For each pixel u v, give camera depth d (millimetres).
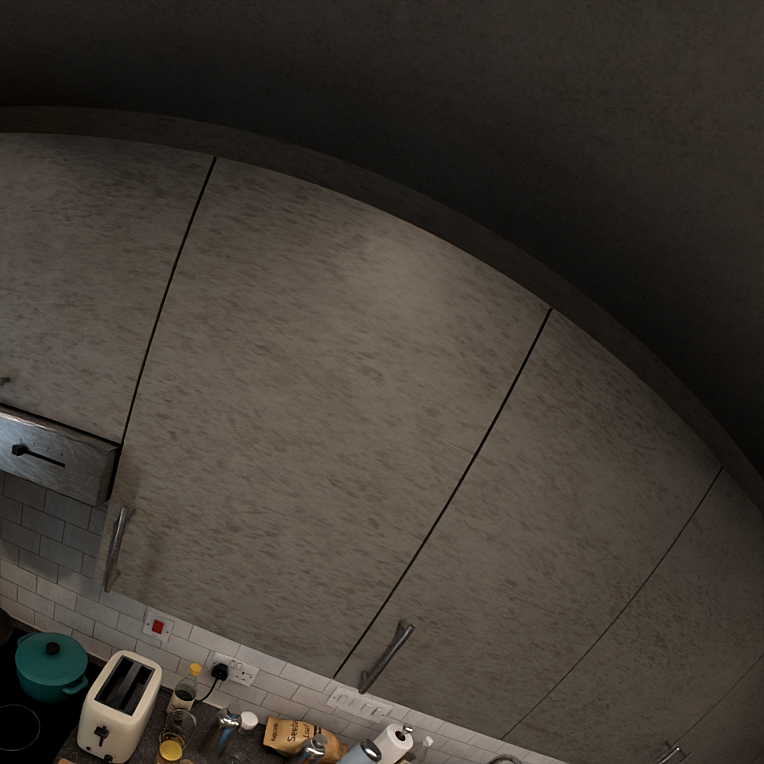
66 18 245
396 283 401
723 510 414
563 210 369
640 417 398
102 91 440
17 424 537
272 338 464
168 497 599
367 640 667
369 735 1229
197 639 1141
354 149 475
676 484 424
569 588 550
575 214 360
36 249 431
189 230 404
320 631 673
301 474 549
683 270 303
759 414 415
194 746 1103
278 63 311
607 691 633
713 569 463
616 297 483
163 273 437
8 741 877
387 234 371
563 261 493
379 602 627
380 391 473
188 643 1154
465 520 535
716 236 210
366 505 554
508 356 413
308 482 553
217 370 495
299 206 371
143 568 670
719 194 160
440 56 214
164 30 273
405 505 543
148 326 477
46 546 1072
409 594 611
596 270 453
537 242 488
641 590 520
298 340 460
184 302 455
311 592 639
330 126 431
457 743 1193
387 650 670
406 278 395
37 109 500
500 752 1189
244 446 543
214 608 686
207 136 529
